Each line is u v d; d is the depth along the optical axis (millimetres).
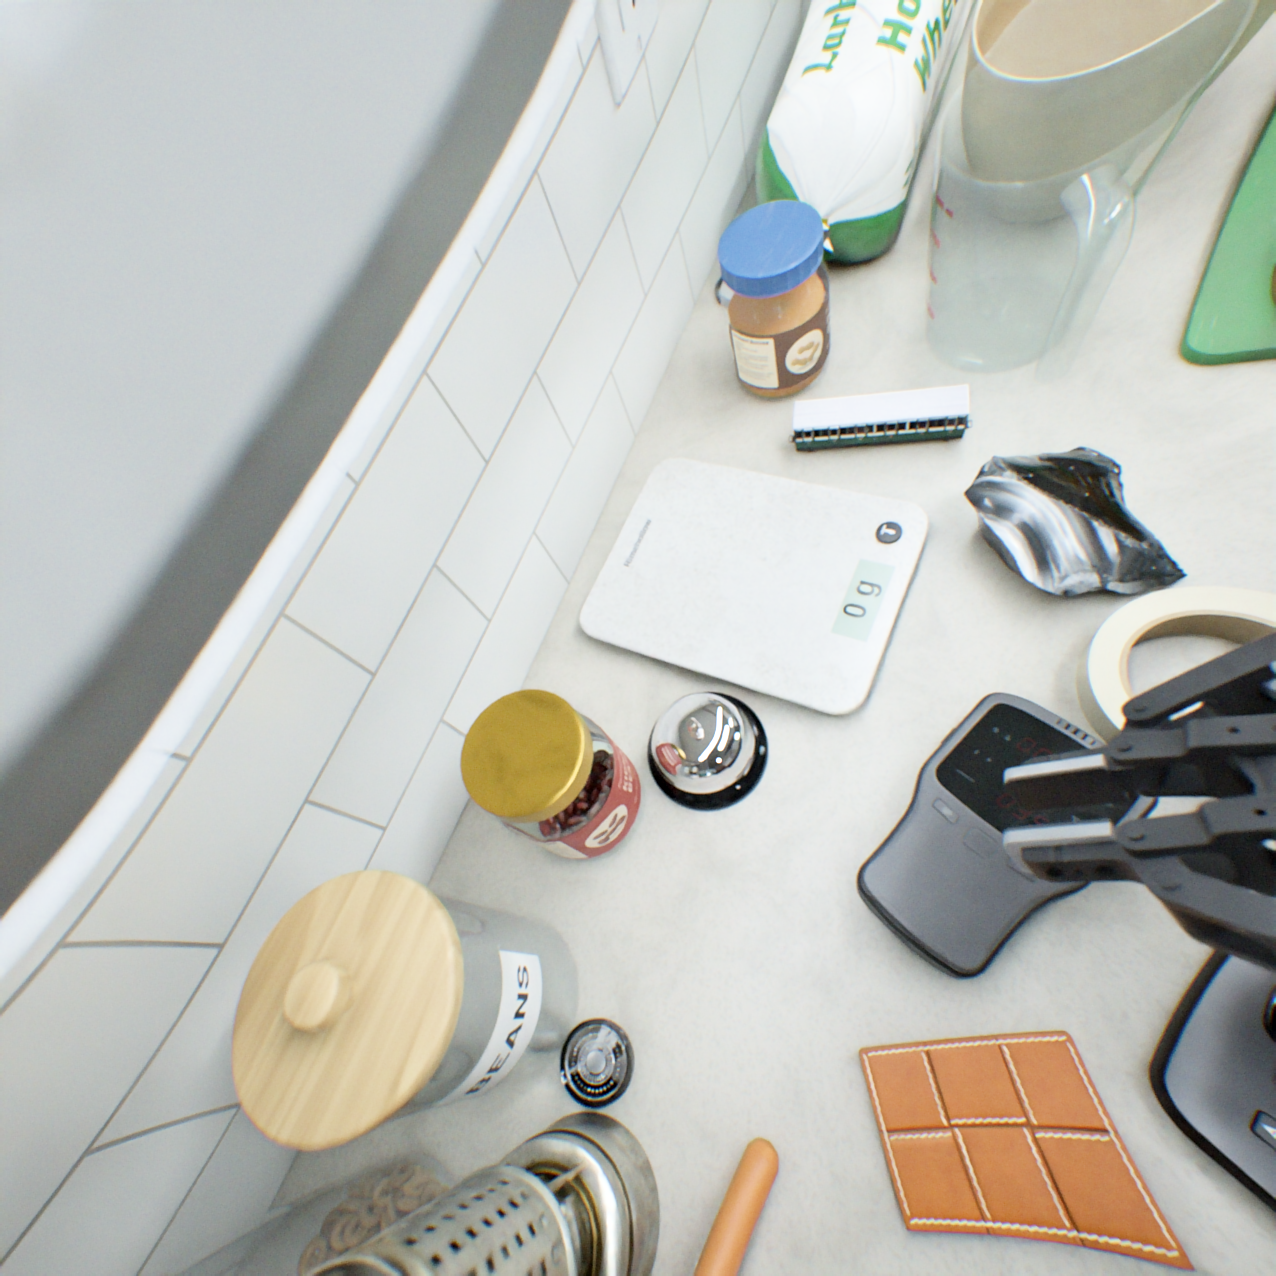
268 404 64
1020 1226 366
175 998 355
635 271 571
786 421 602
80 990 317
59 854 58
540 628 567
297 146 59
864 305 630
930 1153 380
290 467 67
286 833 386
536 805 382
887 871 412
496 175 82
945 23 590
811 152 567
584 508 585
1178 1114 365
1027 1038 389
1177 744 273
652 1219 400
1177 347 538
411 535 414
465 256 403
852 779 471
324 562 364
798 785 478
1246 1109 359
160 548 56
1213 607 436
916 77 564
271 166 58
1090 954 403
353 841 434
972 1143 378
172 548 60
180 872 337
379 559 397
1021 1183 370
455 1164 441
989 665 478
